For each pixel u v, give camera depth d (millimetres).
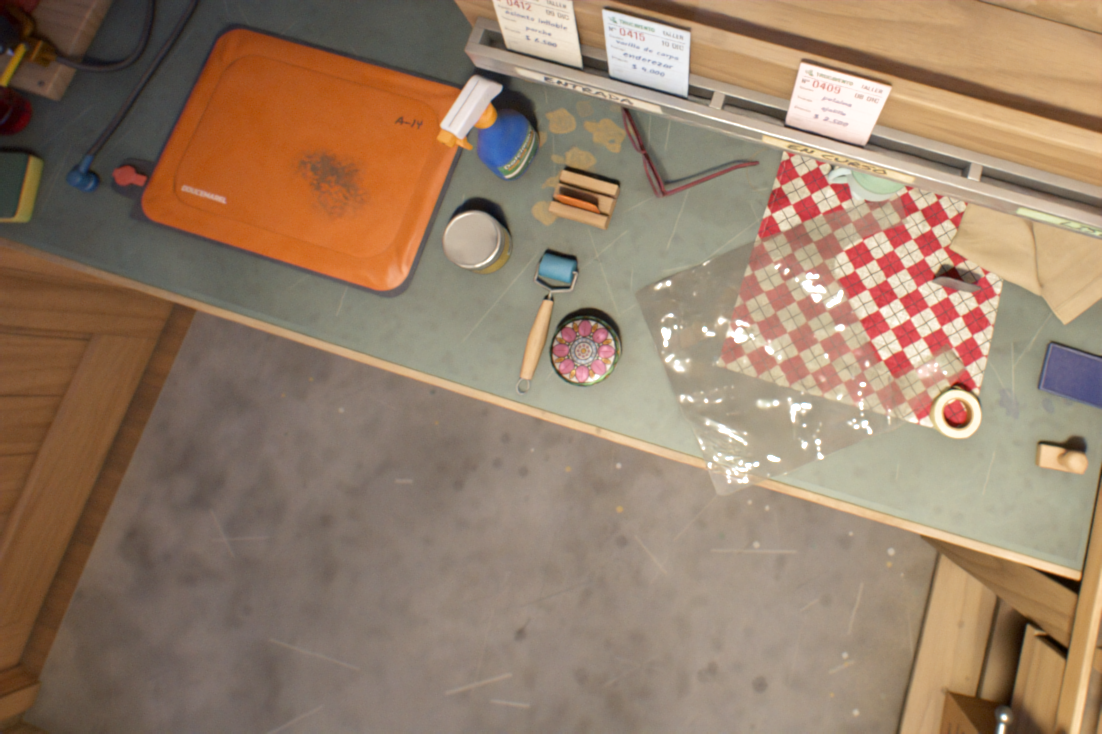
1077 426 1008
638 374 1025
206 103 1108
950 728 1475
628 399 1018
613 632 1725
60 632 1721
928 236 1068
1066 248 1062
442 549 1767
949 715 1495
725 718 1683
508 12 766
